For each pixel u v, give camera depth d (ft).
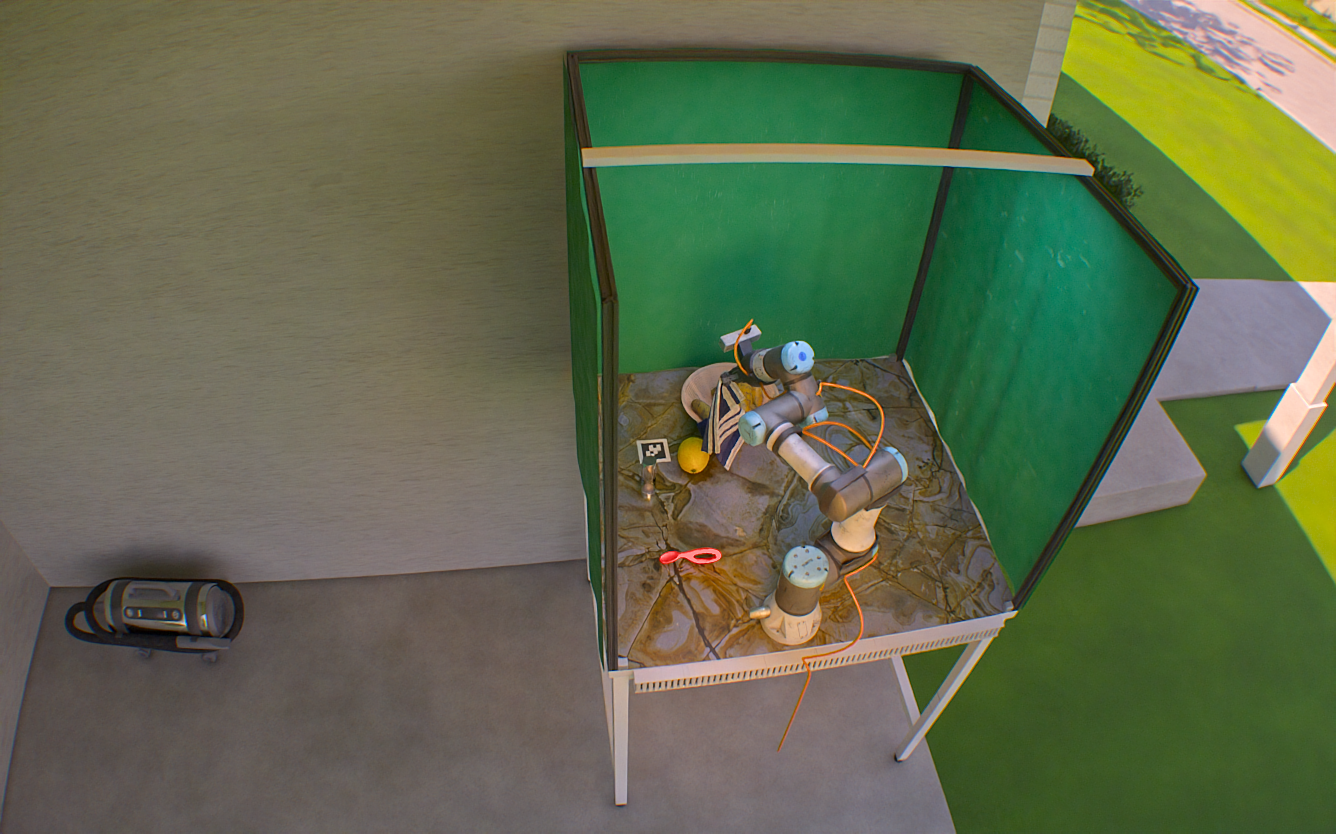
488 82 5.499
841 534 5.208
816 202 6.377
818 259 6.774
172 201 5.567
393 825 7.061
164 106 5.017
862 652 5.438
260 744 7.502
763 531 6.163
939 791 7.498
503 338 7.135
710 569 5.903
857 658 5.493
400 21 5.043
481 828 7.135
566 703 8.191
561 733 7.941
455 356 7.181
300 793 7.174
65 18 4.290
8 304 5.750
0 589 7.319
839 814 7.358
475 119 5.683
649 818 7.318
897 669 7.776
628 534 6.102
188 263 5.981
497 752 7.740
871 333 7.424
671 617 5.603
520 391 7.592
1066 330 4.942
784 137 5.939
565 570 9.396
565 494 8.688
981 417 6.222
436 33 5.161
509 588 9.179
